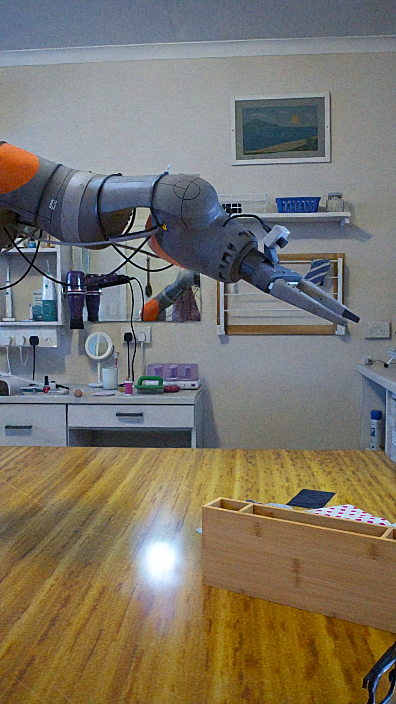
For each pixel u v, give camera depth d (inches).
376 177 114.05
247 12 101.60
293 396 117.82
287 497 54.08
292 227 115.82
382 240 114.69
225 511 36.08
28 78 117.89
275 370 117.78
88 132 117.65
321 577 33.18
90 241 43.28
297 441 118.31
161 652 29.73
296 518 35.80
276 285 37.60
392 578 31.17
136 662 28.88
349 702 25.73
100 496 54.72
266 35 110.45
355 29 107.95
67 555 41.61
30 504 52.52
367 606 31.94
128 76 116.39
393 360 115.93
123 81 116.52
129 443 120.90
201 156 116.29
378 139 113.58
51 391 106.07
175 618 33.04
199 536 45.00
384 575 31.38
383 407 115.85
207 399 119.15
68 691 26.64
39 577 38.17
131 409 103.15
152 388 104.44
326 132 113.54
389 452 94.62
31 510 50.95
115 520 48.50
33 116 118.28
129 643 30.55
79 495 55.03
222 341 118.21
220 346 118.30
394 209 114.16
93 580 37.75
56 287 119.69
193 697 26.20
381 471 62.27
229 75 114.93
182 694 26.42
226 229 40.42
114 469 63.88
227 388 118.71
